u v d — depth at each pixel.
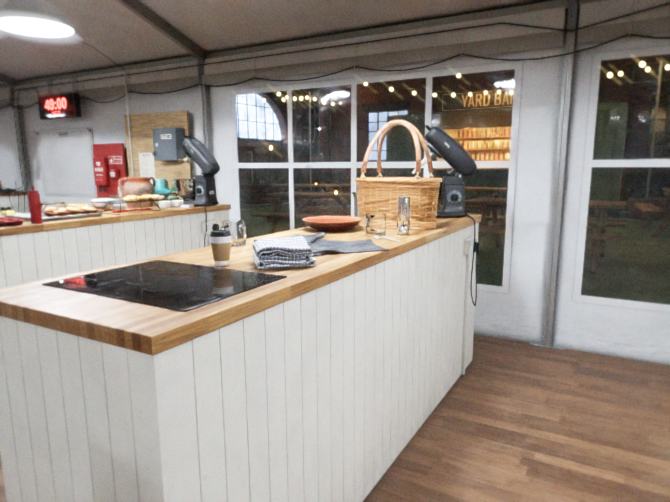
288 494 1.399
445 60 3.393
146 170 4.994
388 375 1.969
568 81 3.089
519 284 3.487
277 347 1.291
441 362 2.587
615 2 2.901
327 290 1.491
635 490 1.917
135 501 1.044
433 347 2.447
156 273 1.431
